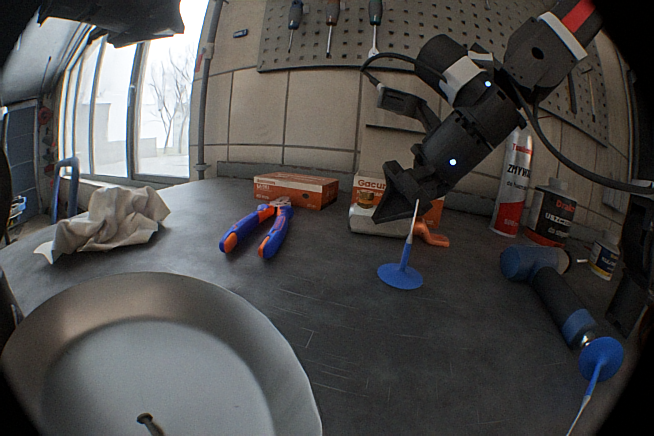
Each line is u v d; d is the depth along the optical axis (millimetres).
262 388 71
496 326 123
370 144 419
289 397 59
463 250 257
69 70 1290
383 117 492
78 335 59
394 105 208
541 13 184
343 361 107
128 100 843
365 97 490
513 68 105
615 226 261
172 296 99
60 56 888
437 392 82
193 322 97
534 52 91
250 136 616
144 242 200
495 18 275
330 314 144
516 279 170
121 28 90
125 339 76
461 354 105
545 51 75
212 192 451
